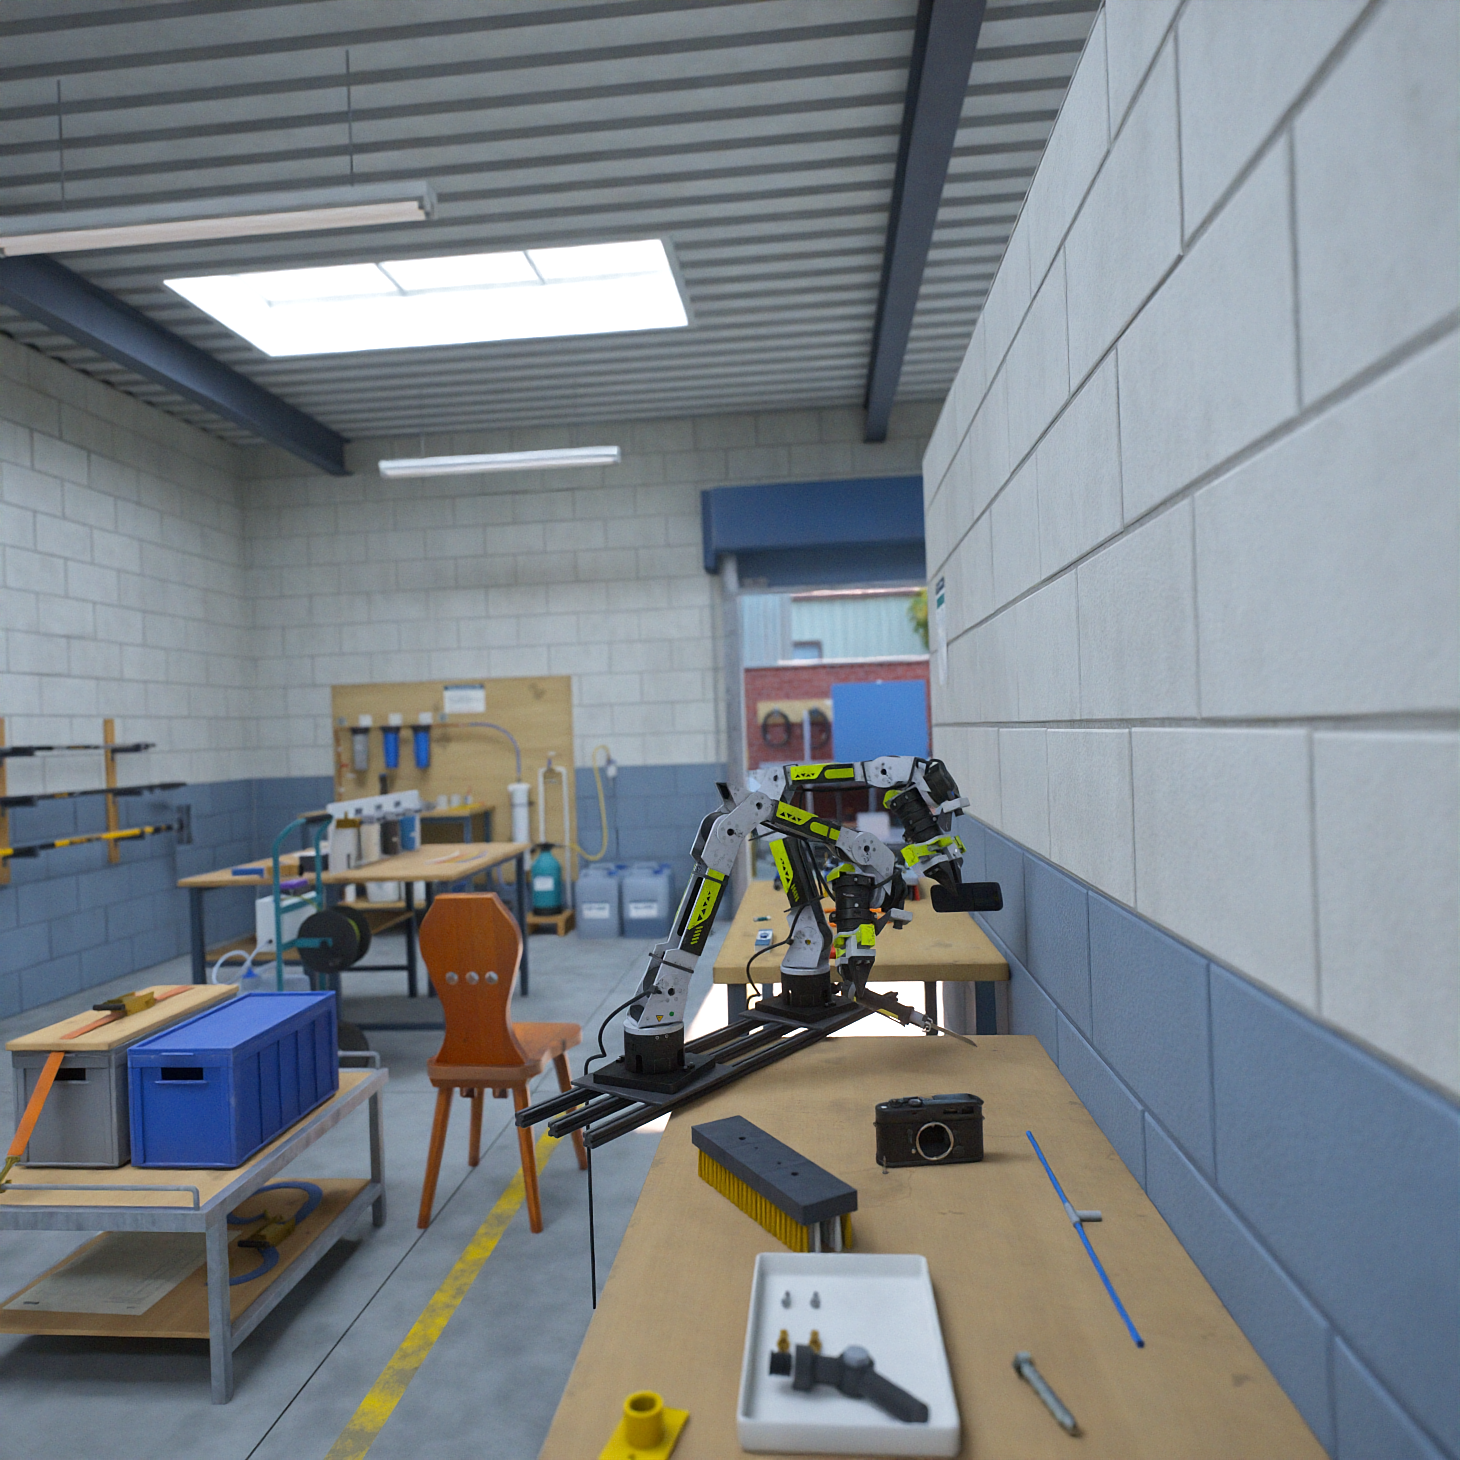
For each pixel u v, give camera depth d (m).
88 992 5.906
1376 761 0.681
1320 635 0.752
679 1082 1.550
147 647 6.627
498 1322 2.422
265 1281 2.389
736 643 7.346
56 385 5.906
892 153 4.137
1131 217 1.146
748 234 4.776
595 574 7.546
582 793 7.565
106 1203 2.173
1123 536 1.229
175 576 6.945
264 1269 2.437
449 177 4.141
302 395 6.691
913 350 6.305
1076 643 1.459
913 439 7.318
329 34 3.323
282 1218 2.674
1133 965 1.239
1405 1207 0.667
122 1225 2.125
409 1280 2.625
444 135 3.904
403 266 5.607
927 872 1.806
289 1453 1.999
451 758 7.640
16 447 5.592
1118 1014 1.311
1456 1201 0.612
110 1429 2.089
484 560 7.626
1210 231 0.927
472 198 4.320
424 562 7.670
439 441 7.653
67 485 5.966
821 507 7.021
